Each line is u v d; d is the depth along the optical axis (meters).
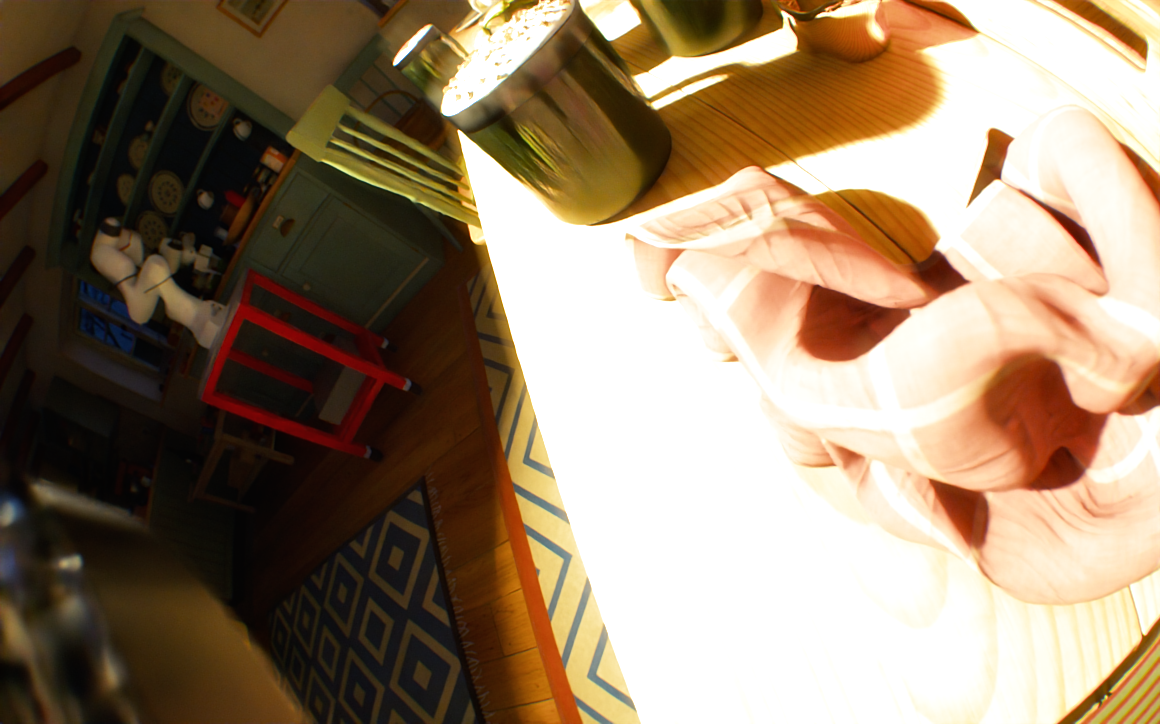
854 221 0.141
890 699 0.077
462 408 1.479
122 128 1.059
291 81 1.422
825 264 0.099
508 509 1.175
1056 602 0.051
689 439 0.152
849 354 0.106
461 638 1.093
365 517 1.618
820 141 0.162
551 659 0.909
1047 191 0.065
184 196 1.379
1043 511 0.064
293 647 1.666
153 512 2.023
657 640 0.128
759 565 0.120
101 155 0.978
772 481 0.128
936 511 0.080
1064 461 0.066
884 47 0.150
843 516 0.111
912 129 0.135
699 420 0.152
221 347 1.095
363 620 1.383
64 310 1.472
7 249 0.754
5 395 1.028
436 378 1.650
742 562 0.123
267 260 1.593
